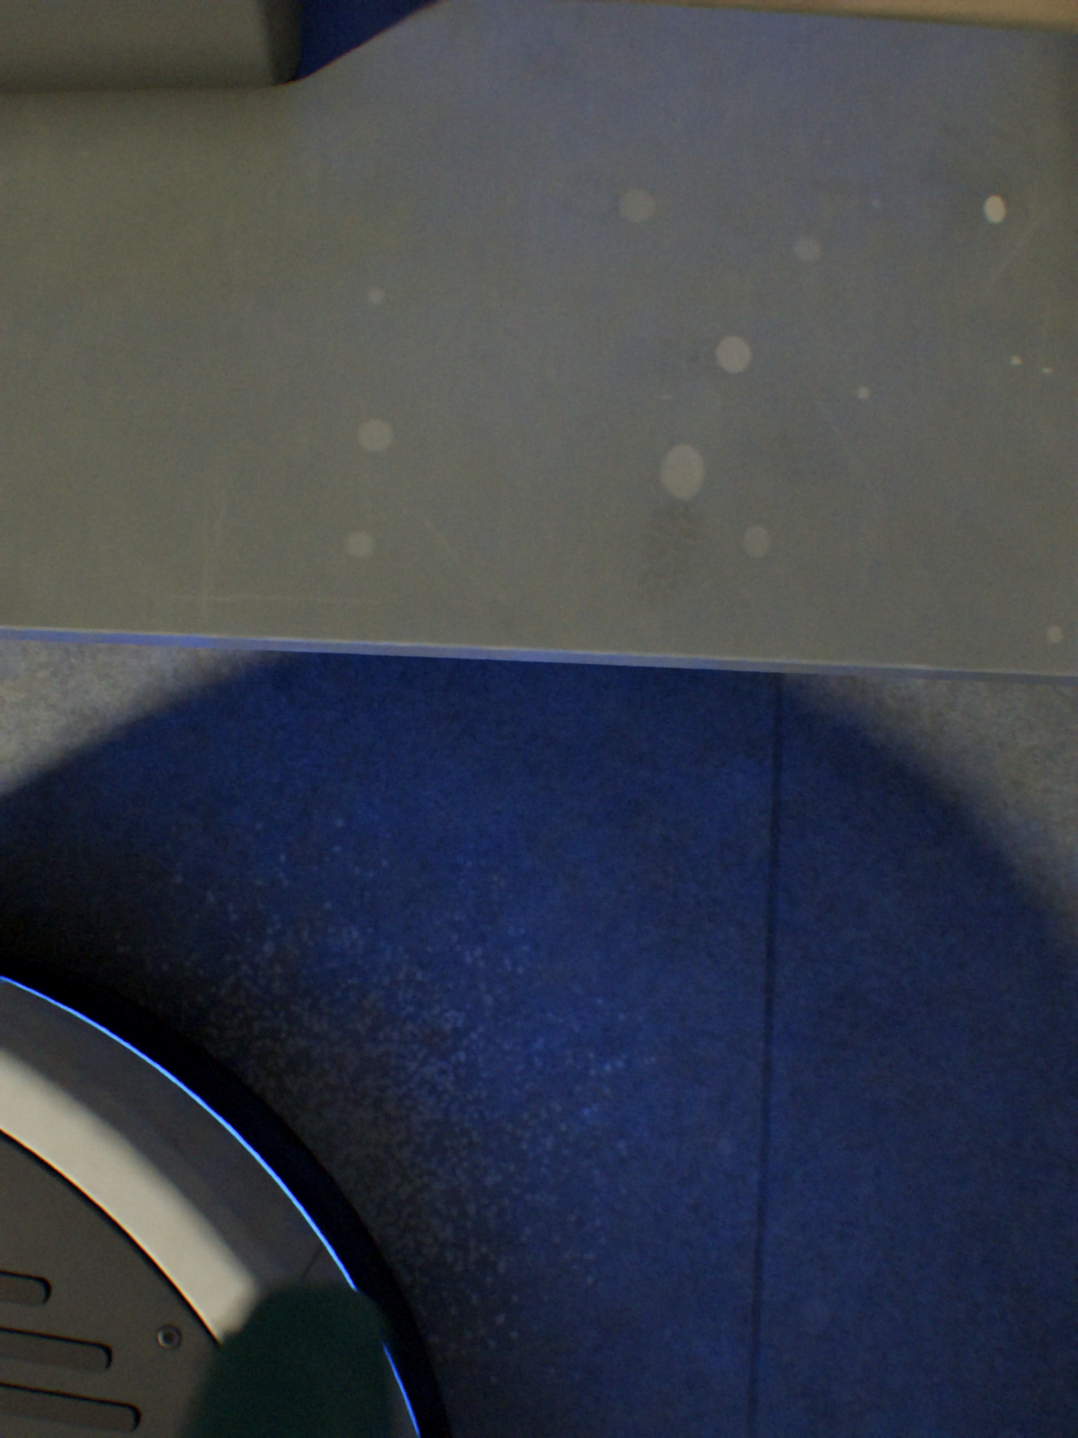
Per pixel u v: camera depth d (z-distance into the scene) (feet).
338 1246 2.223
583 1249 2.613
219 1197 1.816
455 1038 2.647
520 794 2.688
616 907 2.670
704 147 2.033
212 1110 2.123
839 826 2.685
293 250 2.016
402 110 2.036
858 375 2.004
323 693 2.703
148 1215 1.781
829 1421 2.586
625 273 2.015
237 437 1.991
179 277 2.012
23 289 2.010
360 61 2.043
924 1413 2.587
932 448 1.995
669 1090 2.640
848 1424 2.585
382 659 2.709
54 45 1.896
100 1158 1.787
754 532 1.982
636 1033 2.649
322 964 2.658
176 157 2.028
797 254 2.019
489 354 2.003
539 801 2.687
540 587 1.974
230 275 2.012
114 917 2.664
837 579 1.977
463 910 2.668
